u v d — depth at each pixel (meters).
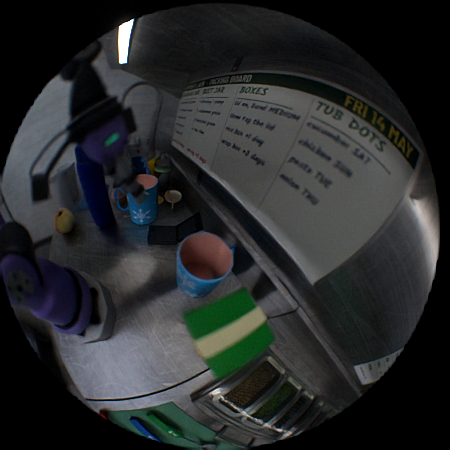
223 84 0.181
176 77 0.245
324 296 0.154
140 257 0.275
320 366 0.115
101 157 0.077
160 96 0.398
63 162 0.434
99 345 0.096
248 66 0.122
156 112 0.465
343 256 0.119
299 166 0.147
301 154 0.139
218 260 0.270
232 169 0.252
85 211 0.285
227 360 0.082
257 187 0.218
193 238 0.235
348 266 0.119
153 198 0.311
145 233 0.327
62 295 0.056
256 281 0.266
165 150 0.578
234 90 0.171
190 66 0.193
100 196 0.224
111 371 0.066
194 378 0.123
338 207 0.117
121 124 0.074
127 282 0.222
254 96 0.149
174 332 0.188
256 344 0.100
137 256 0.274
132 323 0.168
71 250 0.189
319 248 0.151
